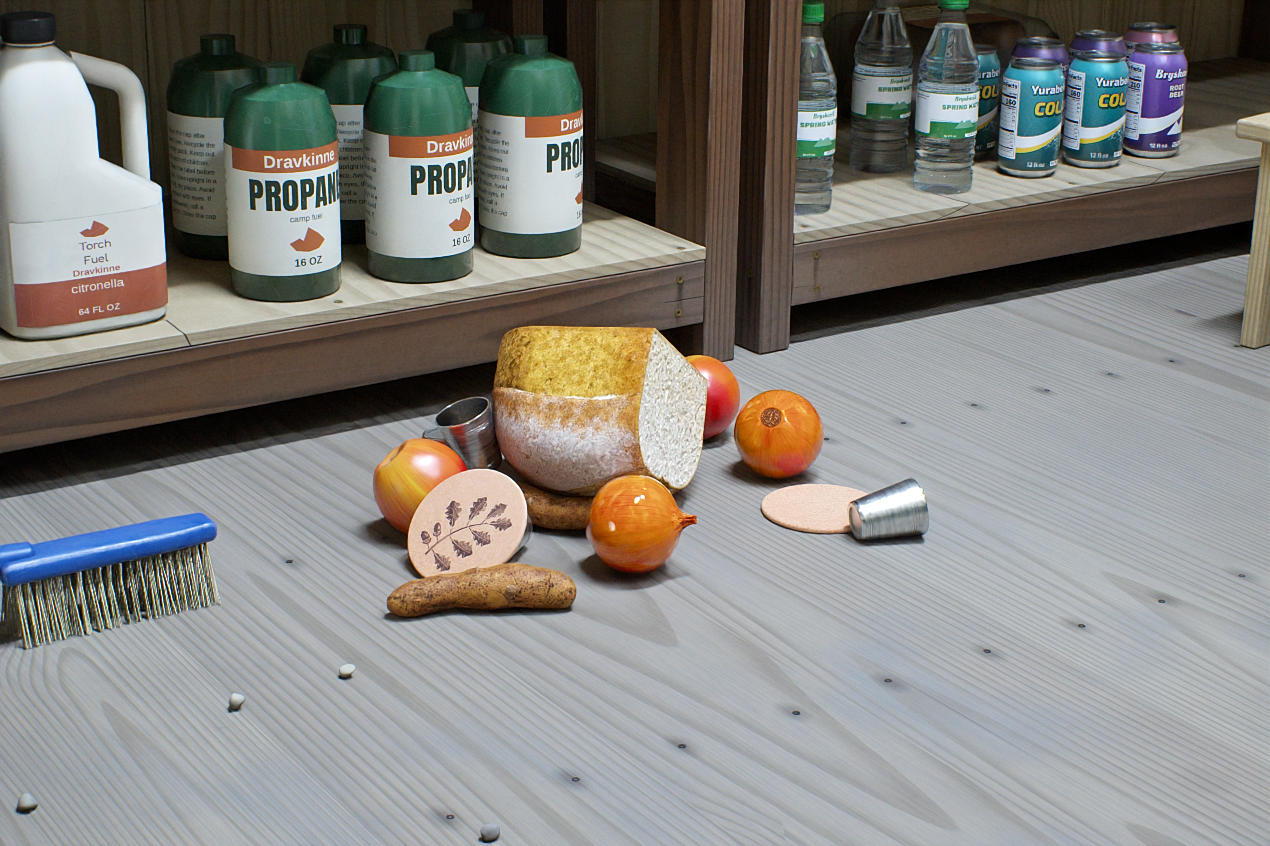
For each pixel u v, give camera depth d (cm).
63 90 180.2
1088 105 246.0
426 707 150.6
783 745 146.2
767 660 158.0
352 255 211.2
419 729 147.6
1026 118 241.3
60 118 180.1
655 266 213.0
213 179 205.8
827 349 225.5
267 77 193.0
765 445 187.6
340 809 137.6
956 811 138.4
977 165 249.6
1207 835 136.1
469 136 201.3
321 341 195.3
